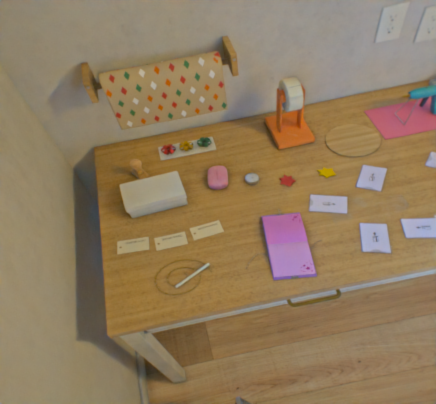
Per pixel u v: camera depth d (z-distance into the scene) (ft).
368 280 3.173
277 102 3.916
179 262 3.412
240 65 3.937
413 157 3.877
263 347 5.266
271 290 3.175
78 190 4.637
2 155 3.011
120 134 4.372
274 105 4.450
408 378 4.890
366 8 3.704
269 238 3.402
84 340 3.569
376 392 4.829
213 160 4.119
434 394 4.768
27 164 3.419
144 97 3.594
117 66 3.696
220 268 3.338
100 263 4.679
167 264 3.401
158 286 3.293
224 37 3.612
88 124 4.181
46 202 3.587
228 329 5.454
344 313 5.440
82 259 4.101
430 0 3.774
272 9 3.533
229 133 4.344
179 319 3.110
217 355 5.261
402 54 4.220
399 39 4.057
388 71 4.372
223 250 3.442
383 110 4.311
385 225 3.435
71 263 3.767
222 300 3.163
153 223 3.695
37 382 2.603
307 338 5.284
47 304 3.045
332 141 4.088
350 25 3.815
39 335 2.794
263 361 5.161
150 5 3.304
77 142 4.355
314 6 3.587
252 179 3.848
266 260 3.343
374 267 3.215
